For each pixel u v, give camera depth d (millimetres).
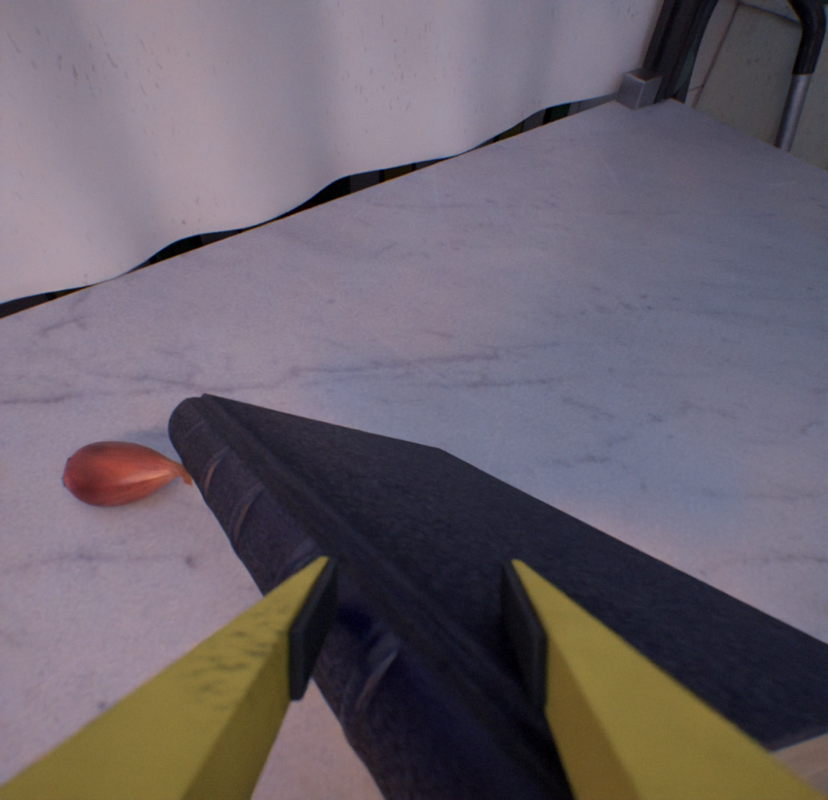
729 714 97
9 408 403
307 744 282
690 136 714
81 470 331
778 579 348
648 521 369
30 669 298
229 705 56
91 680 296
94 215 453
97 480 328
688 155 682
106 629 312
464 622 99
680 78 1098
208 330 461
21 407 404
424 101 592
